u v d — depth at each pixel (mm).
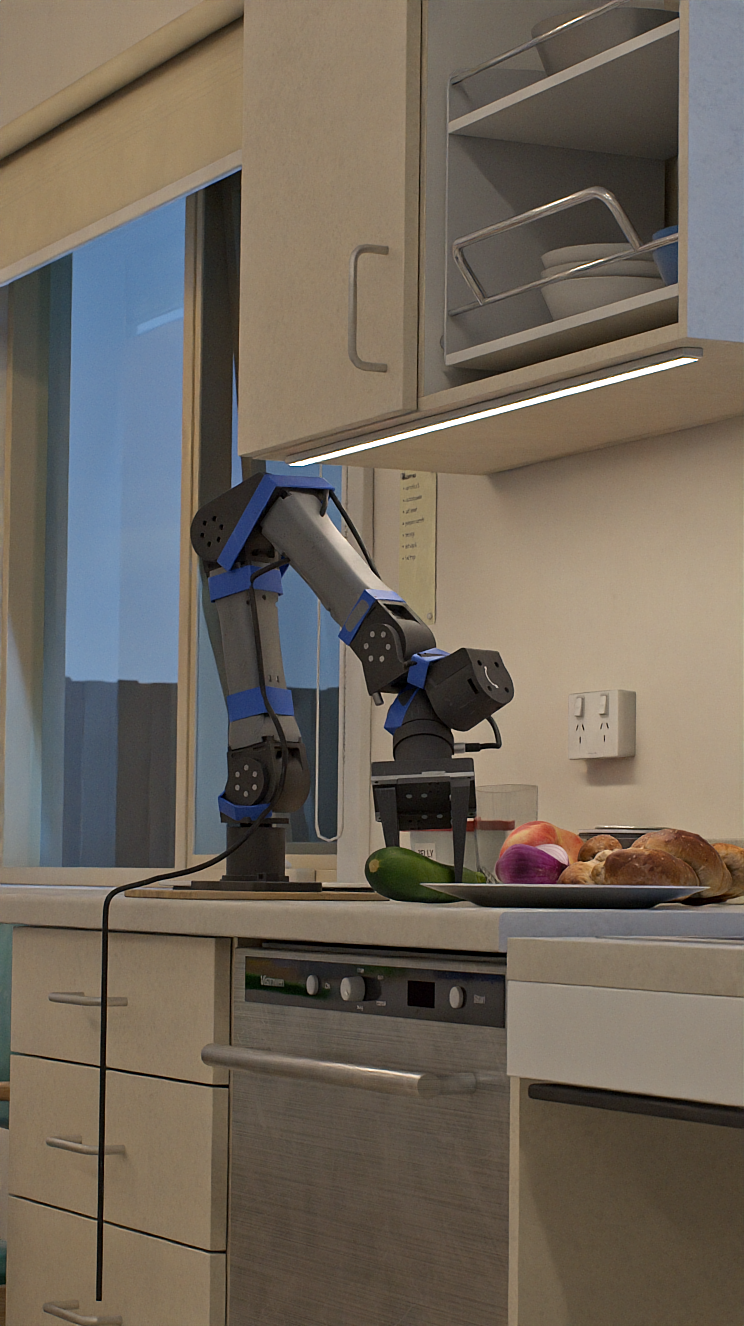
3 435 6001
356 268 3441
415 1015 2749
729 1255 2625
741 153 2961
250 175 3812
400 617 3233
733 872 3114
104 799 14661
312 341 3630
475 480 3984
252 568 3319
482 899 2815
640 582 3607
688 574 3513
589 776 3695
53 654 6020
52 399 6046
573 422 3483
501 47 3478
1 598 5982
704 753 3469
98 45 5271
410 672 3165
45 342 6011
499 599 3914
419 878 3036
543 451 3724
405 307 3421
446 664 3152
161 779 14774
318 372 3612
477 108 3433
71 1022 3477
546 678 3798
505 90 3449
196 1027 3158
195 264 5186
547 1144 2558
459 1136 2668
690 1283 2608
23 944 3627
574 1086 2471
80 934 3462
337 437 3625
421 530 4112
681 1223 2607
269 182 3759
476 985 2649
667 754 3539
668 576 3552
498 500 3926
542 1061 2475
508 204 3443
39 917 3523
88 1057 3426
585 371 3130
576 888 2742
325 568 3257
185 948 3192
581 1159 2571
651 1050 2328
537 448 3699
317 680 4236
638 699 3601
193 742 5116
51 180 5376
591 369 3117
